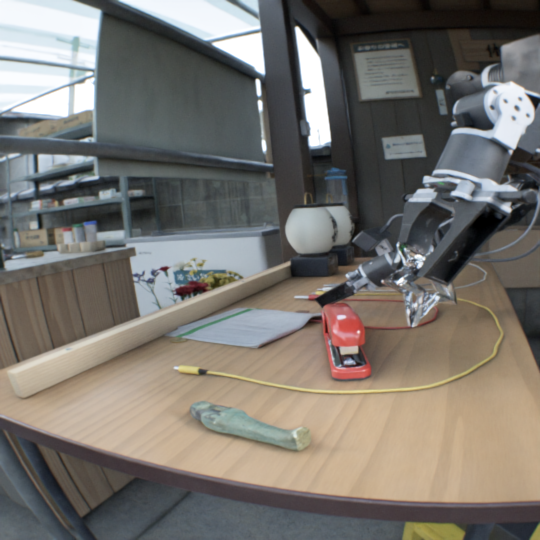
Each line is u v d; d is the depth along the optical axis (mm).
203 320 764
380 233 720
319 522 942
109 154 1061
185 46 1399
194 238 2203
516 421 326
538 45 439
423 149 2165
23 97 3101
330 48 2137
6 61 2033
